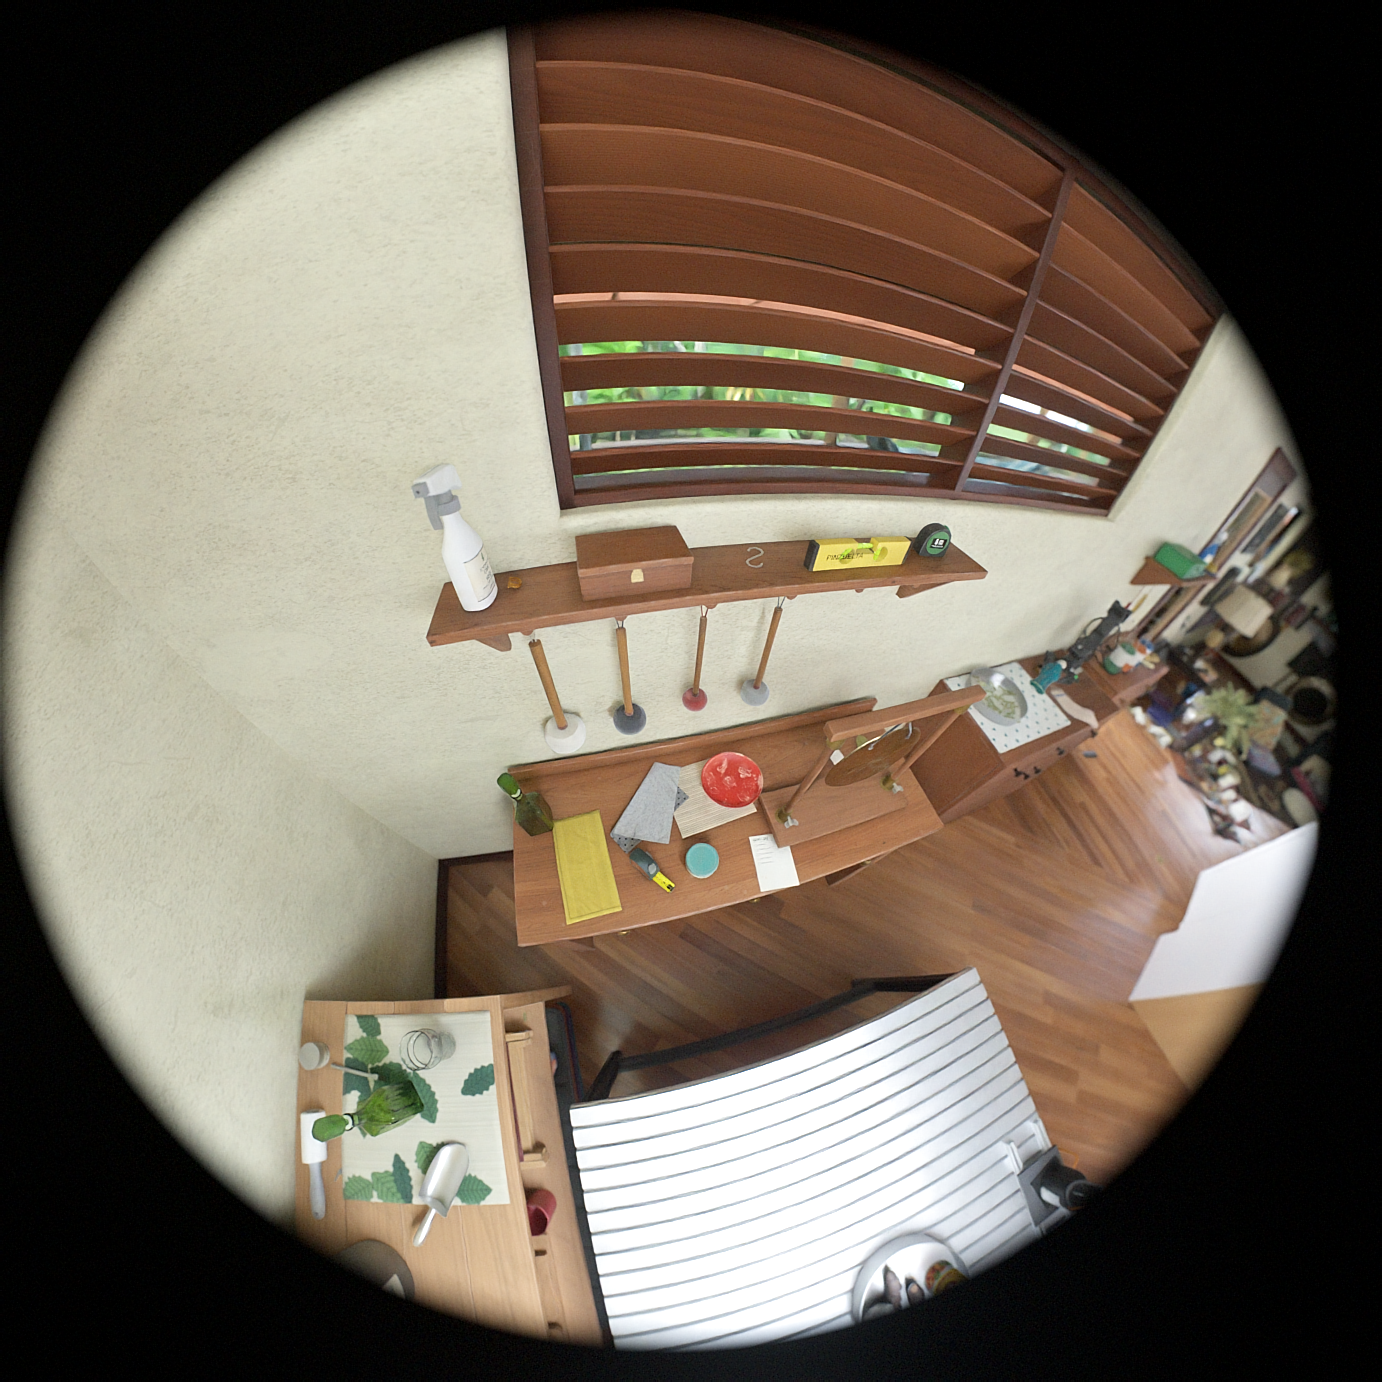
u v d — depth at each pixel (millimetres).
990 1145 455
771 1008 1242
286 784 782
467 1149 463
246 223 180
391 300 301
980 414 600
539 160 250
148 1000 291
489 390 414
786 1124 556
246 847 609
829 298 451
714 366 498
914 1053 626
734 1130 554
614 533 586
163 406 263
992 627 1131
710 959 1380
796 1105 581
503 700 862
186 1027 332
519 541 590
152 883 375
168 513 353
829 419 595
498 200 256
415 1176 408
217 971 438
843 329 467
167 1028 300
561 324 421
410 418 408
